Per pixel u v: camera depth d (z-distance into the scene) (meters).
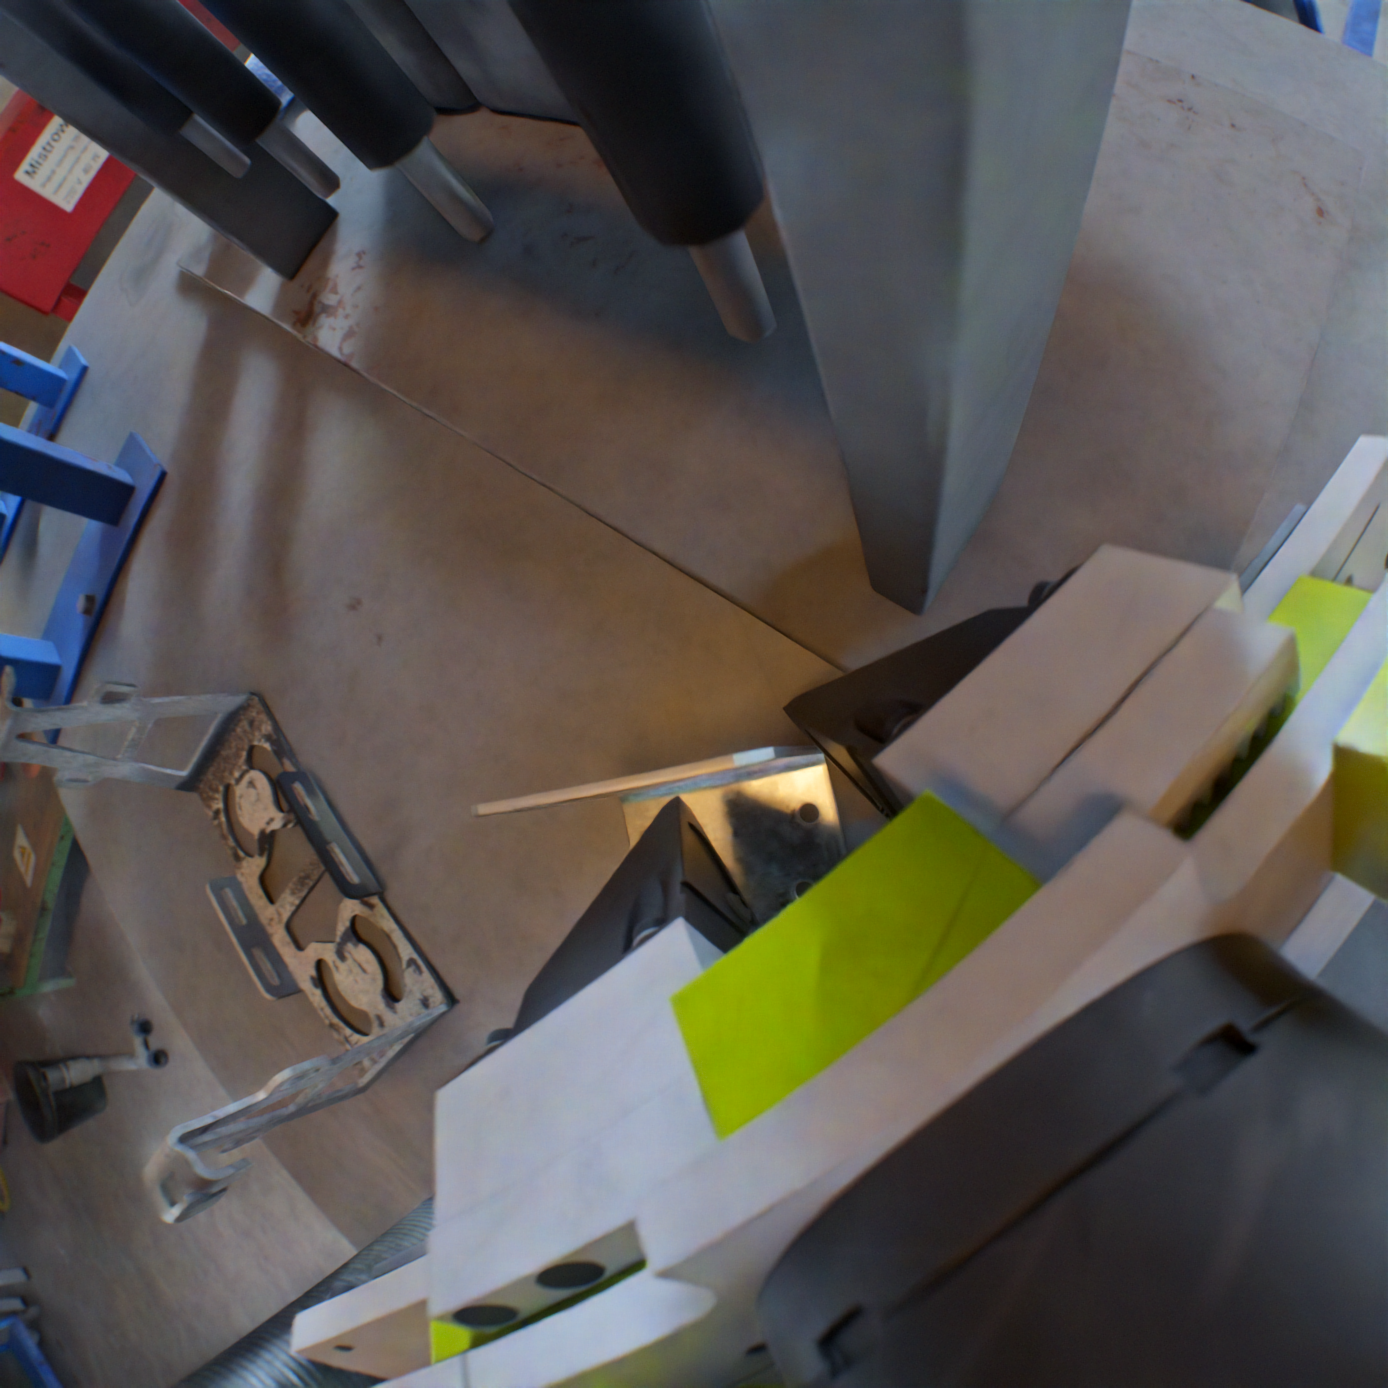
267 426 0.246
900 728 0.082
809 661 0.166
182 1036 1.290
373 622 0.208
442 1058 0.175
